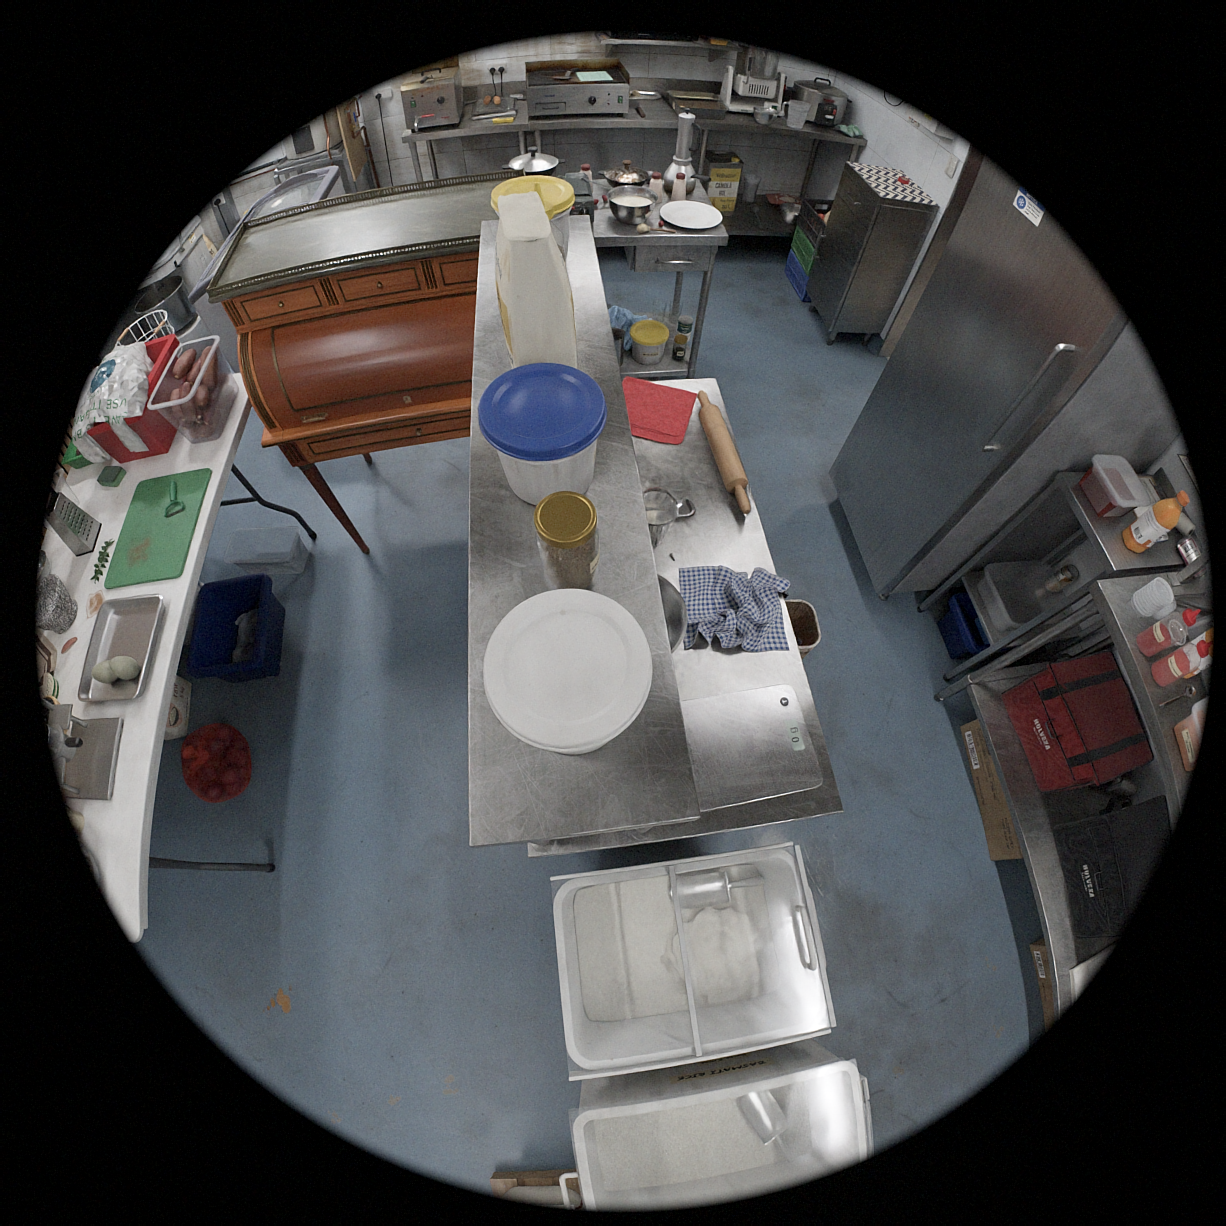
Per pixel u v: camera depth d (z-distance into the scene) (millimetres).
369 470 2406
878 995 1536
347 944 1548
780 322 3044
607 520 654
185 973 1441
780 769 954
